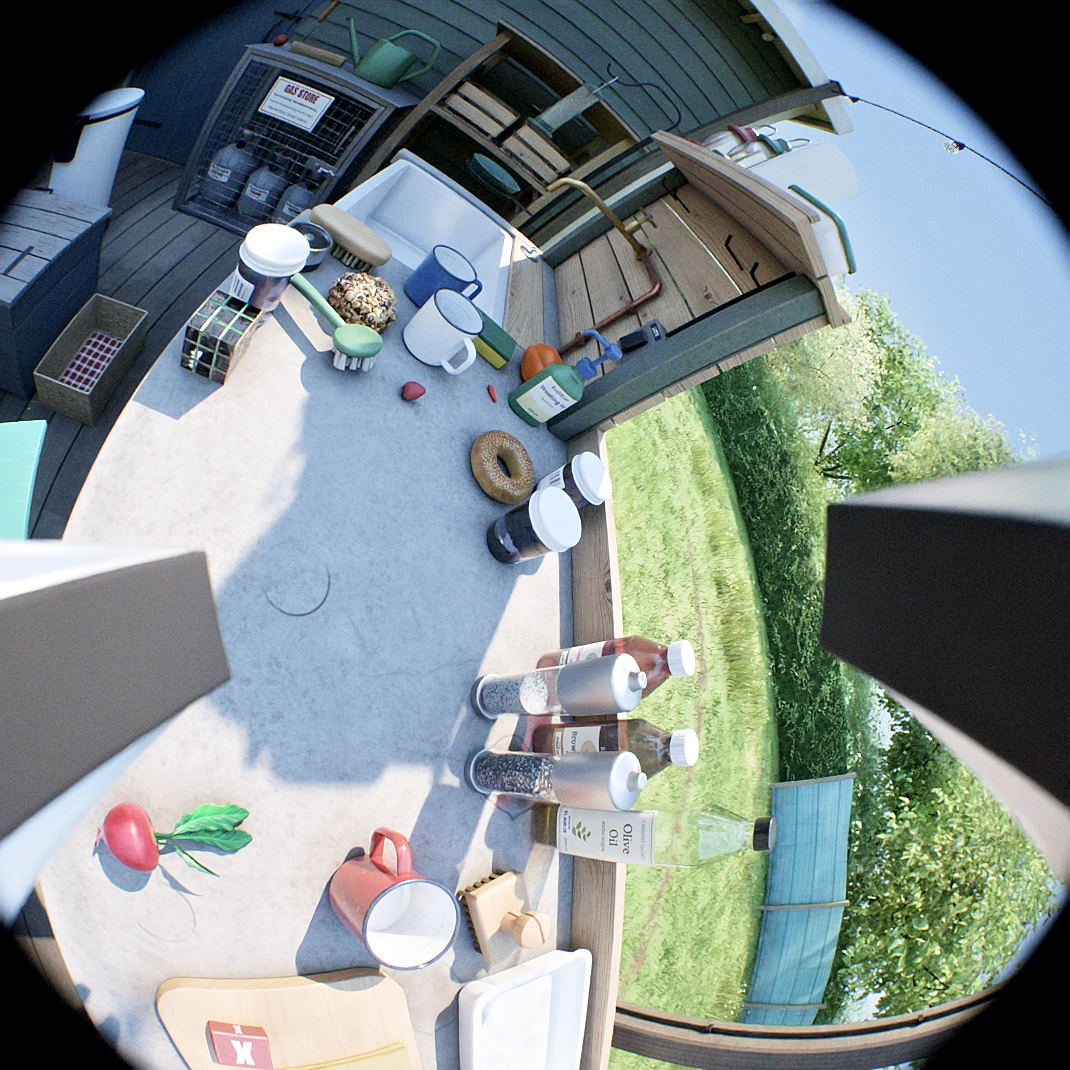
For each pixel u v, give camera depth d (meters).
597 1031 0.283
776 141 0.374
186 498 0.244
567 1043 0.273
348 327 0.366
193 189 0.833
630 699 0.305
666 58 0.616
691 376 0.543
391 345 0.457
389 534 0.393
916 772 6.227
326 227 0.365
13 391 0.334
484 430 0.548
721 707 4.301
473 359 0.472
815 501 8.224
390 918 0.255
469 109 0.772
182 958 0.109
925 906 2.199
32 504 0.457
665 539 4.178
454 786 0.361
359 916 0.191
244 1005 0.112
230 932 0.155
